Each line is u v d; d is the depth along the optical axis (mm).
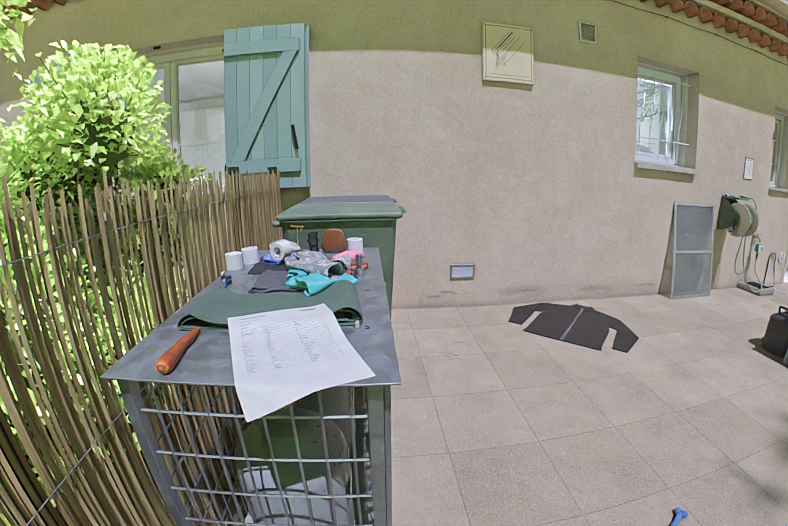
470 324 2571
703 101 2605
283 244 1151
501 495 1125
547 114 2567
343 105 2450
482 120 2550
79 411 478
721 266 3085
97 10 2033
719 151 2746
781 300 2710
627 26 2398
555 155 2658
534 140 2616
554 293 2971
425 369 1993
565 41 2418
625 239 2897
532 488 1141
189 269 948
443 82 2456
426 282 2849
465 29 2358
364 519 1013
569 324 2496
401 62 2397
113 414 568
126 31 2120
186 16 2153
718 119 2660
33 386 384
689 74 2636
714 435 1233
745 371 1663
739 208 2673
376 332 689
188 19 2162
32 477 353
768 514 790
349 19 2282
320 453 770
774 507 806
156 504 651
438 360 2087
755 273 3013
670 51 2468
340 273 1015
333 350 617
